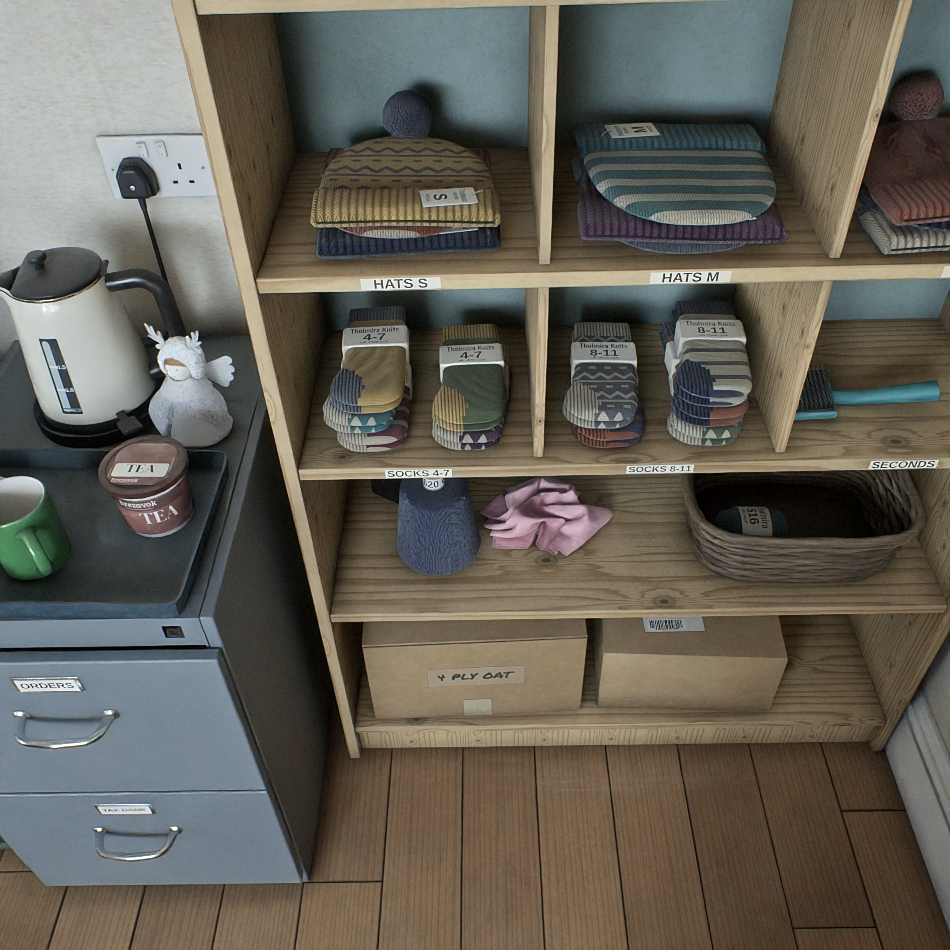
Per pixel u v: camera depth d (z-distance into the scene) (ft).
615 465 3.782
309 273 3.181
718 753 5.390
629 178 3.252
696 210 3.097
